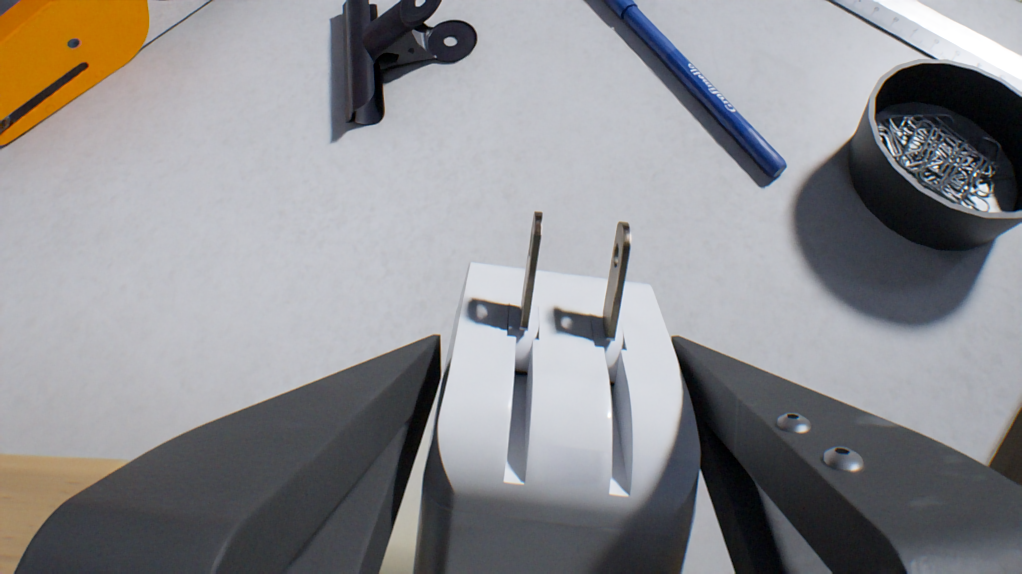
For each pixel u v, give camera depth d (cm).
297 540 6.8
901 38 28.8
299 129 28.3
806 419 7.9
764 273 22.3
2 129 28.6
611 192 25.0
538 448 9.7
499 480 9.5
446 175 26.1
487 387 10.2
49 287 24.0
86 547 5.5
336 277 23.5
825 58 28.6
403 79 29.8
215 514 5.9
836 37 29.4
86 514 5.7
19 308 23.5
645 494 9.5
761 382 9.6
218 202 26.0
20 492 12.2
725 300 21.8
